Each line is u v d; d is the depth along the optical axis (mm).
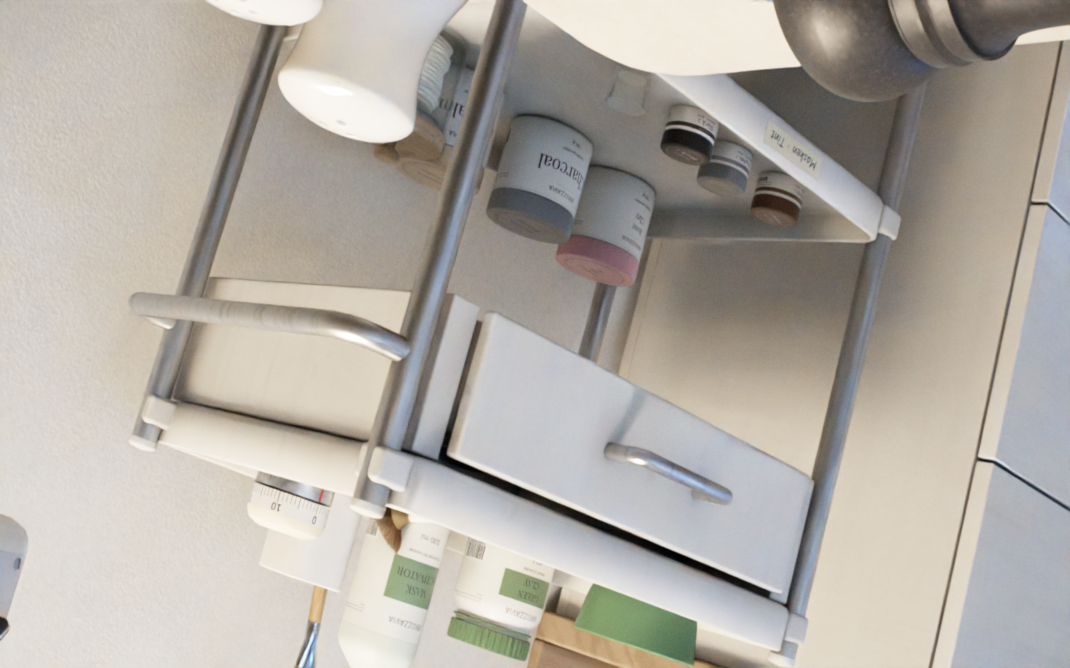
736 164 1173
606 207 1332
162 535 1259
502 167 1276
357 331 868
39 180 1168
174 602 1270
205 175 1270
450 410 914
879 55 271
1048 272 1276
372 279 1396
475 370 914
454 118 1199
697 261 1572
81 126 1190
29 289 1167
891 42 269
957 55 268
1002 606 1252
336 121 312
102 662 1226
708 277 1552
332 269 1365
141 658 1250
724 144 1176
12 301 1158
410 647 1223
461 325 916
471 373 916
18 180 1156
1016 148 1309
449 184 906
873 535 1294
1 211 1148
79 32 1184
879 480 1308
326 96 304
